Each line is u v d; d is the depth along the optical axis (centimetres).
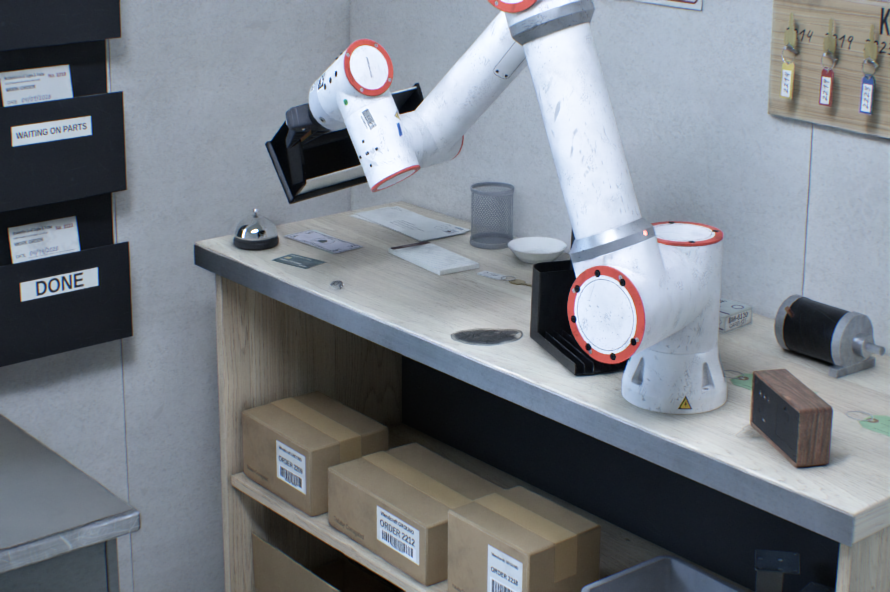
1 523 226.4
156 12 303.0
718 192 261.9
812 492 192.3
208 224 319.9
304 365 314.7
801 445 198.0
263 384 308.9
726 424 213.1
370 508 275.2
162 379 319.6
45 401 303.0
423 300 264.0
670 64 265.9
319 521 288.7
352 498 279.5
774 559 250.0
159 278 314.7
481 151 306.8
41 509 231.1
